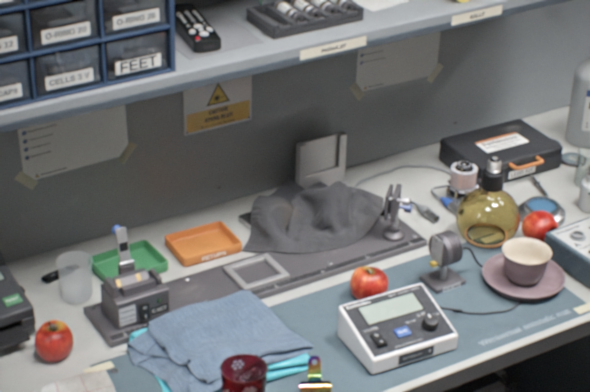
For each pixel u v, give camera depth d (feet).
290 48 7.267
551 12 9.394
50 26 6.771
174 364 7.002
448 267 7.905
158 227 8.307
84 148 7.816
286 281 7.714
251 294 7.436
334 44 7.403
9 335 7.128
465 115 9.414
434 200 8.672
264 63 7.212
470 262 8.016
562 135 9.533
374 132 9.017
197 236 8.197
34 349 7.166
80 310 7.497
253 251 8.081
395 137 9.145
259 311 7.317
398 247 8.066
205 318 7.225
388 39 7.601
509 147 8.984
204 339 7.133
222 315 7.255
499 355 7.212
